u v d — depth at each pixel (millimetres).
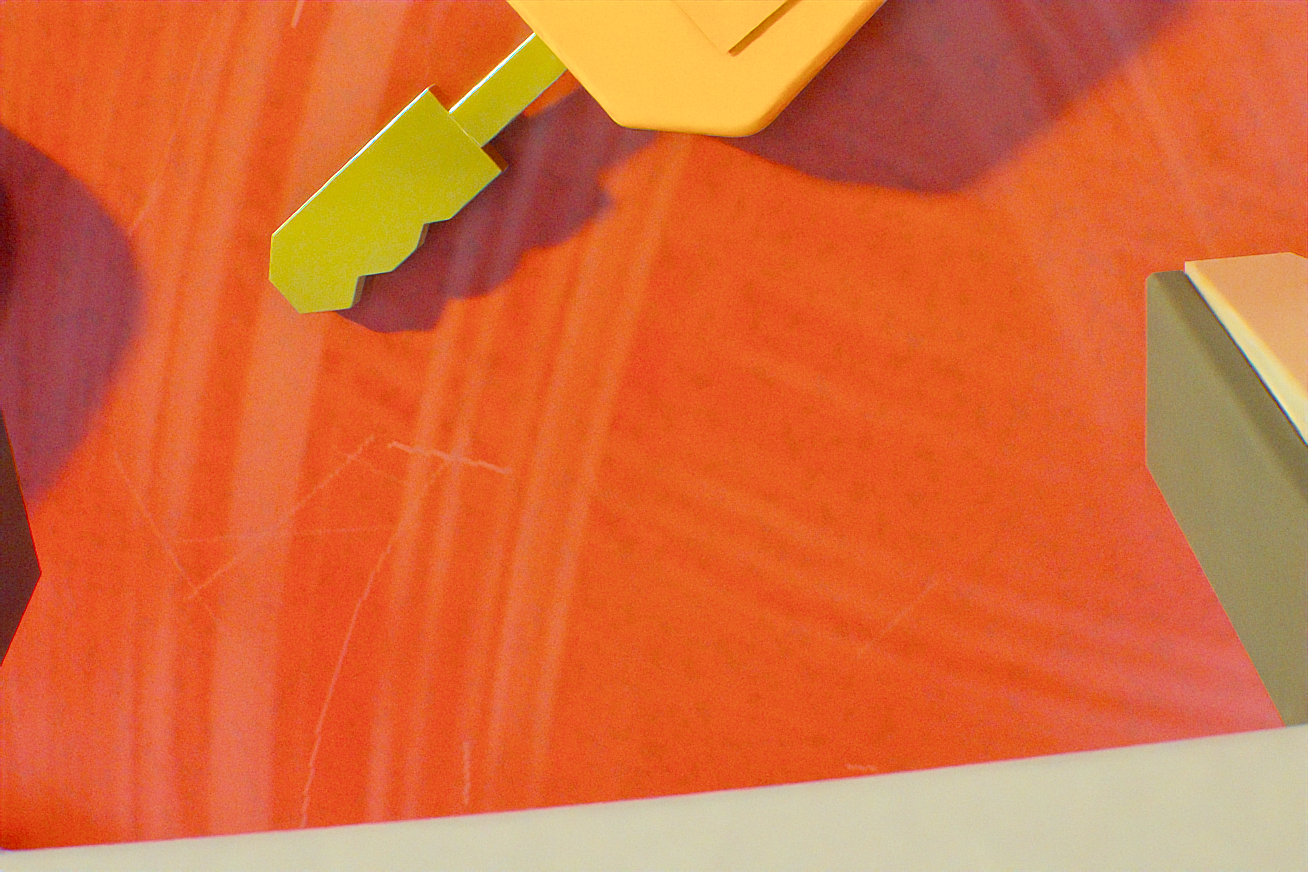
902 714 184
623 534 183
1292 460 81
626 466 181
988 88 166
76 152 181
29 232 184
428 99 169
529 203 175
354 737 194
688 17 159
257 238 180
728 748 188
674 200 173
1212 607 176
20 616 99
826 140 170
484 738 192
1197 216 166
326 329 182
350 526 187
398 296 180
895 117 168
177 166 179
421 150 171
